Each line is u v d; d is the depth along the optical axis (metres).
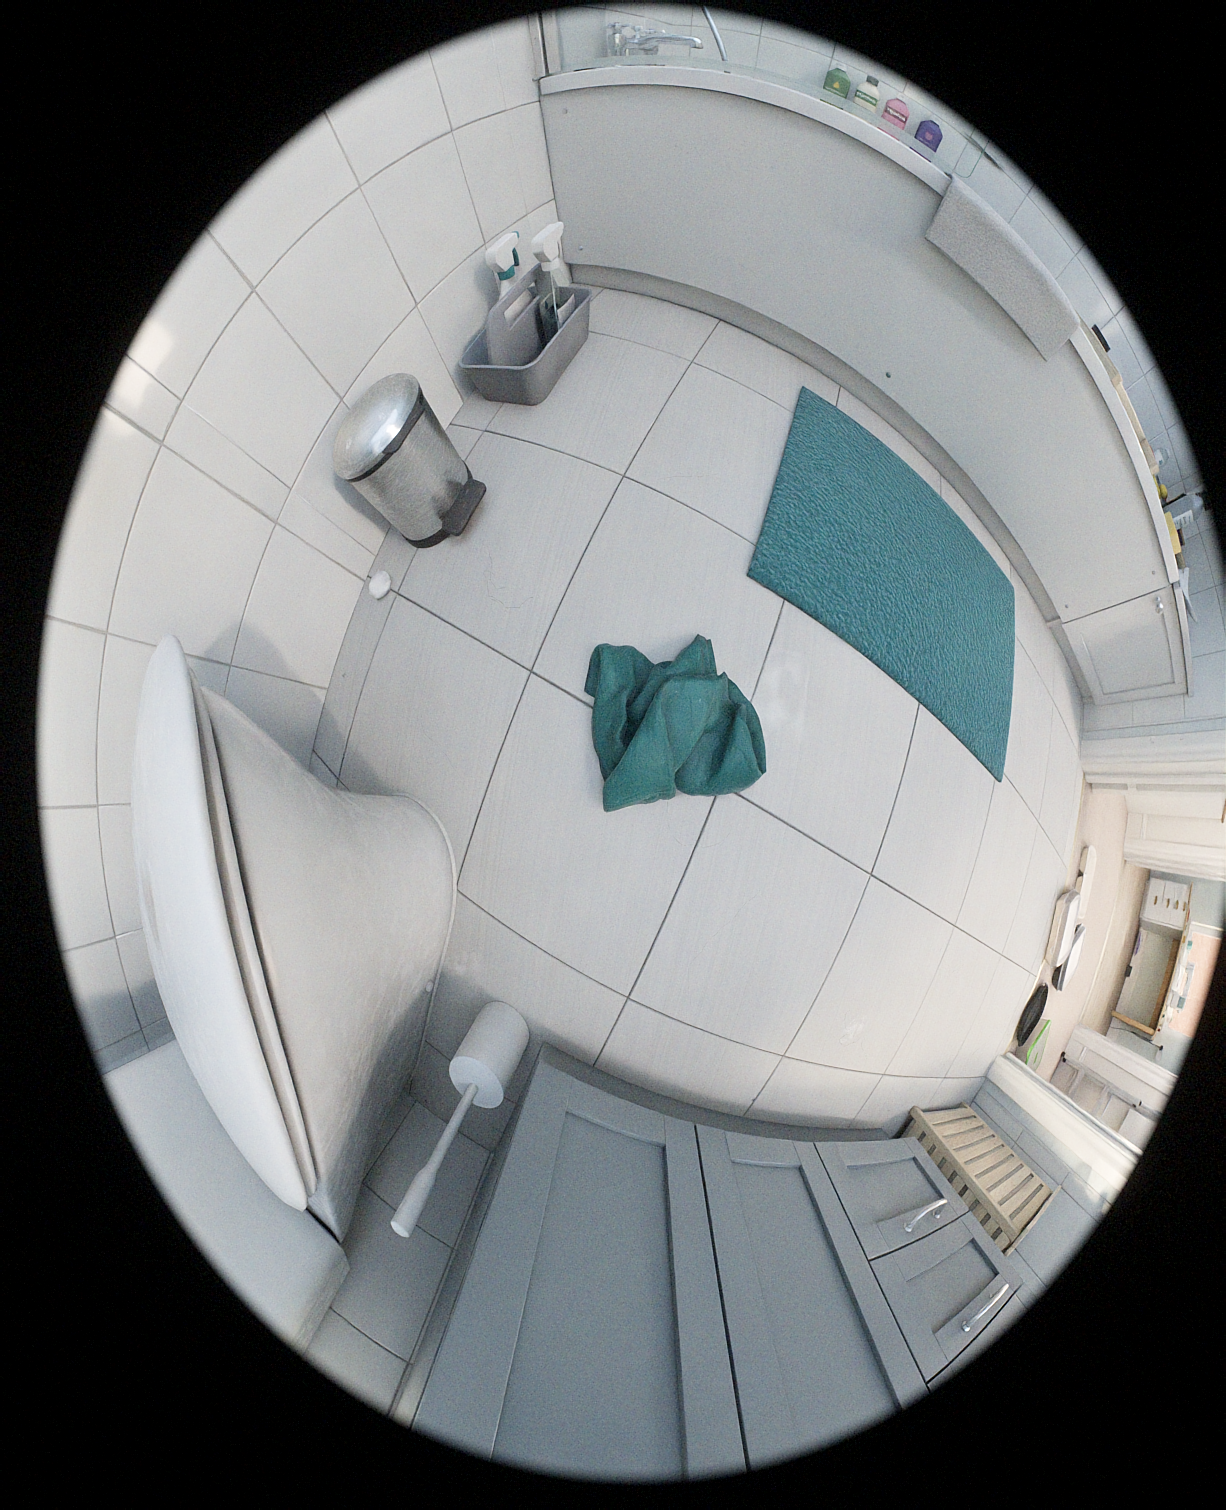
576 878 0.514
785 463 0.523
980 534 0.535
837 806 0.516
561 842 0.515
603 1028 0.505
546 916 0.512
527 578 0.528
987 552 0.522
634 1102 0.459
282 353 0.137
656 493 0.532
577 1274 0.141
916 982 0.504
